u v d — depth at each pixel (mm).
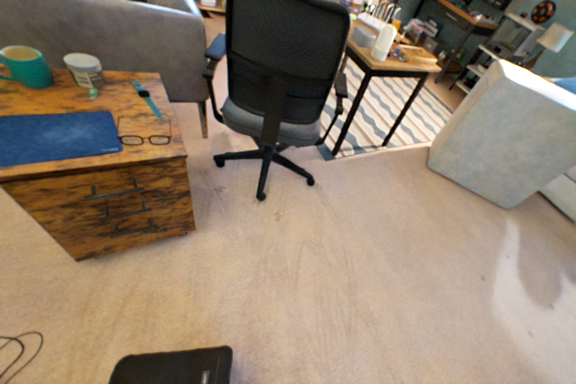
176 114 1742
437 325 1389
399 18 4296
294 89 1097
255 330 1110
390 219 1763
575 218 2418
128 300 1041
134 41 1127
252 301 1176
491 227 2055
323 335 1181
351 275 1412
